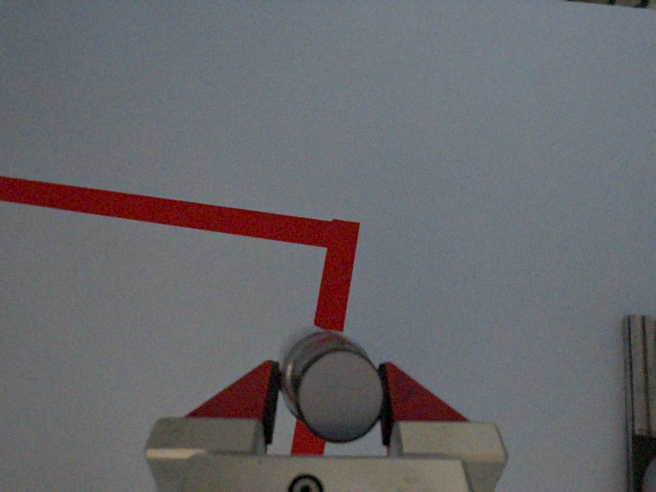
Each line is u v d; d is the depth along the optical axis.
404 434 0.114
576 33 0.598
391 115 0.568
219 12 0.635
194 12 0.637
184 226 0.530
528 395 0.454
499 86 0.575
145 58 0.614
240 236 0.523
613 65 0.579
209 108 0.583
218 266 0.513
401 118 0.566
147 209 0.539
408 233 0.516
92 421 0.464
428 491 0.092
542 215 0.516
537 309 0.482
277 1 0.637
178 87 0.596
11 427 0.465
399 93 0.578
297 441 0.449
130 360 0.482
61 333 0.495
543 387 0.456
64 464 0.451
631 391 0.444
